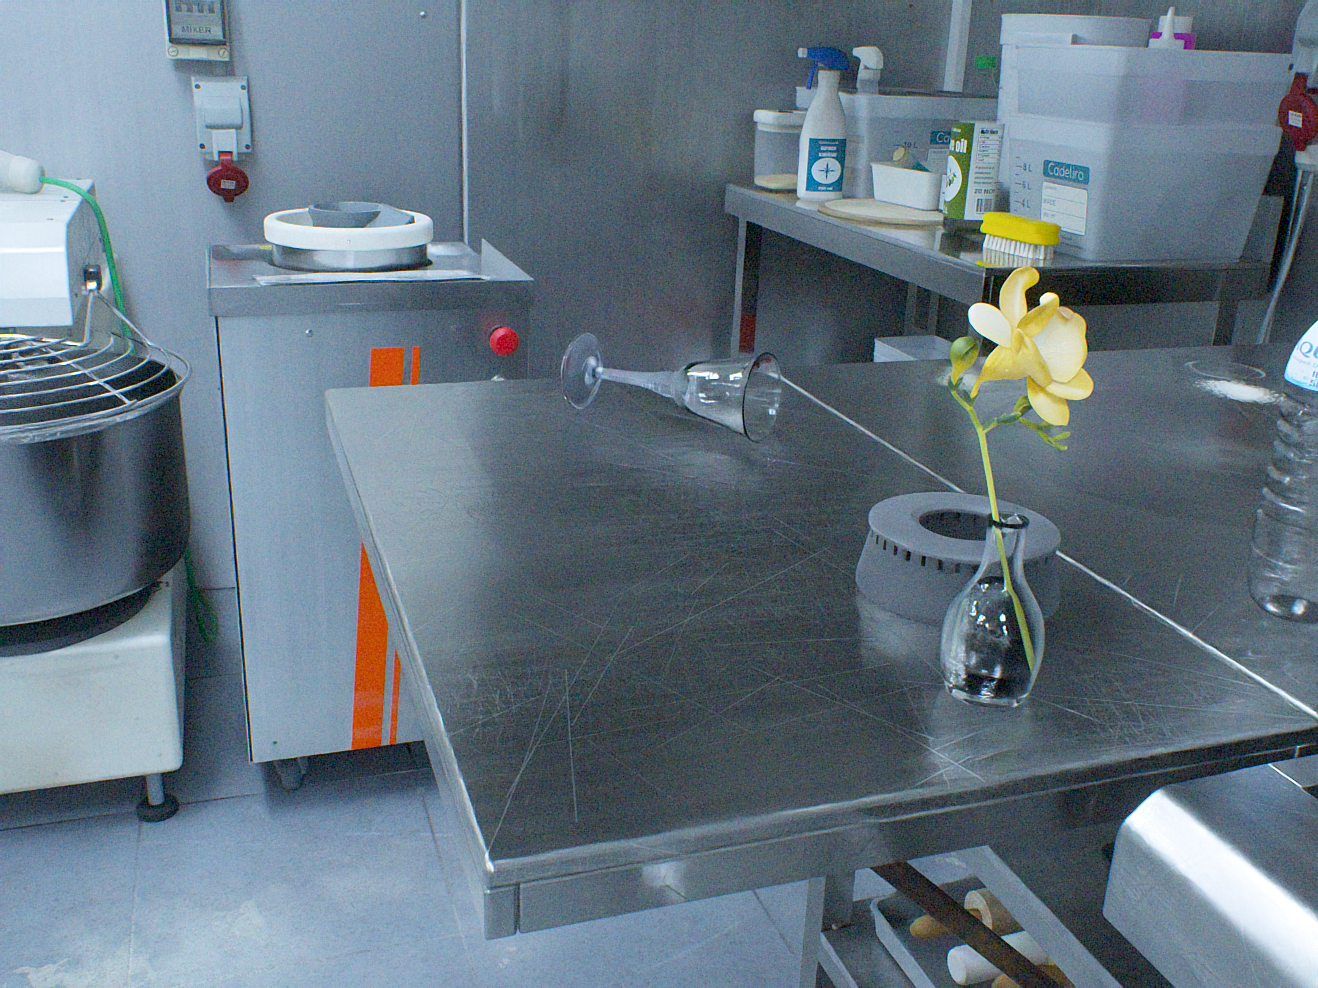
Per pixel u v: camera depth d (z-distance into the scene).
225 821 1.912
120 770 1.826
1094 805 0.604
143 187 2.381
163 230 2.416
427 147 2.524
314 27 2.386
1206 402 1.219
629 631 0.706
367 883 1.788
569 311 2.730
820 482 0.955
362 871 1.813
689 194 2.731
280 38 2.374
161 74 2.329
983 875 1.128
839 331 2.958
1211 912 0.488
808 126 2.442
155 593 1.916
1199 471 1.016
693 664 0.672
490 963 1.645
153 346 1.895
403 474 0.936
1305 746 0.640
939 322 2.977
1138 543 0.862
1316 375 0.705
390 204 2.537
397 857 1.846
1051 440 0.612
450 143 2.535
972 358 0.595
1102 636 0.723
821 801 0.556
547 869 0.513
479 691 0.636
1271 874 0.483
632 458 0.991
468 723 0.607
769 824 0.544
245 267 1.897
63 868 1.792
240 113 2.306
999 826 0.588
